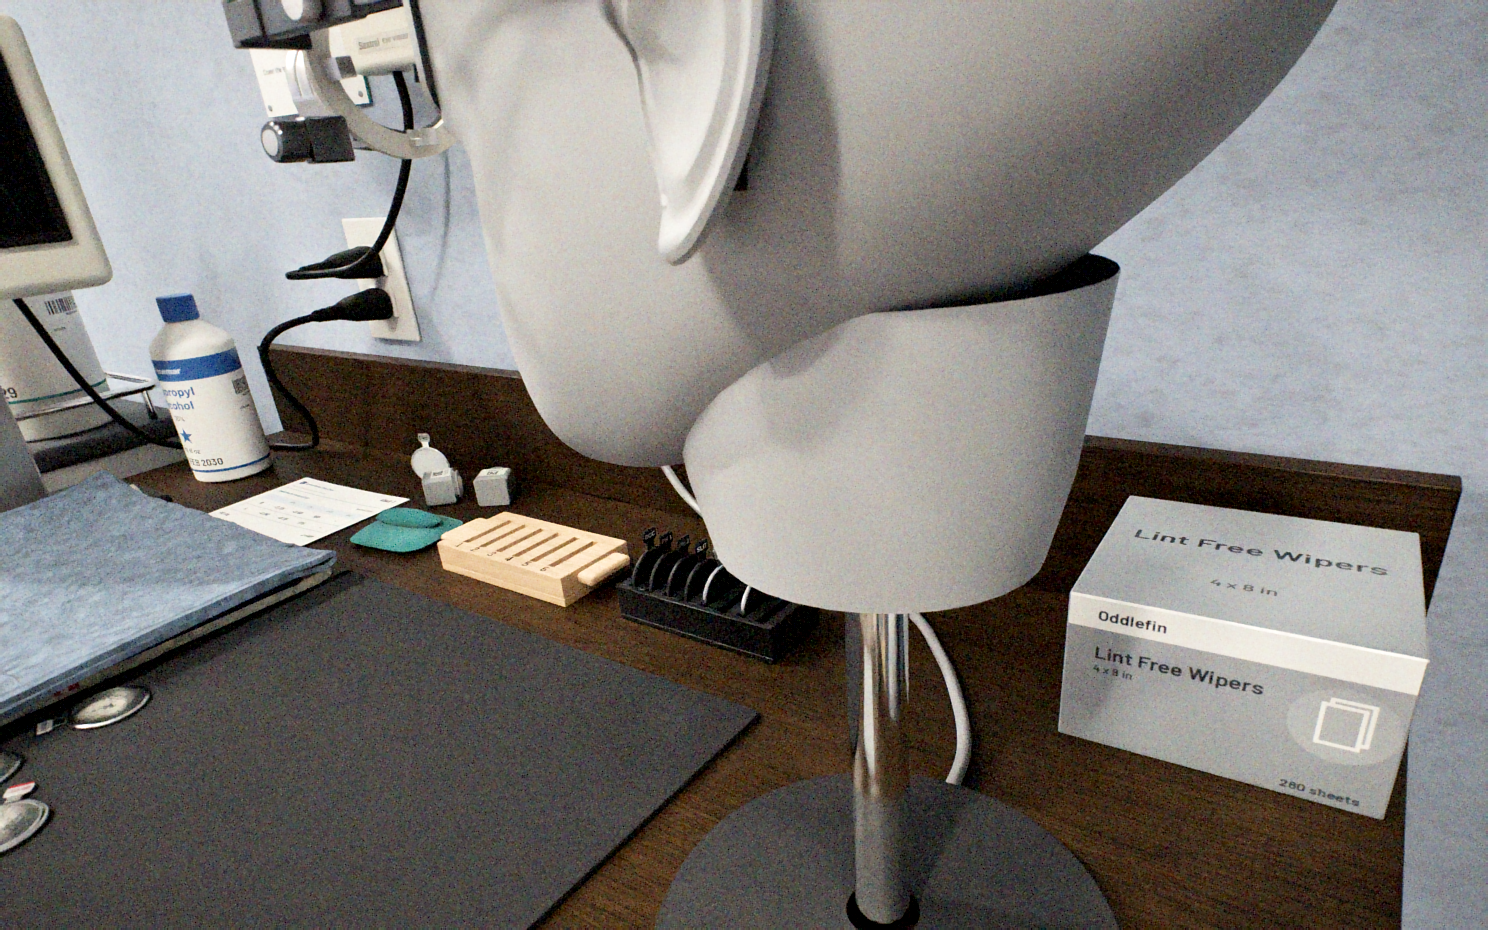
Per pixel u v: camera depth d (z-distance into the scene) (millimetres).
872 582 194
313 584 584
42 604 547
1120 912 304
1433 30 344
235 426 801
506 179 179
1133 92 128
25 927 329
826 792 353
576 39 149
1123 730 377
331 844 358
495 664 477
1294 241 396
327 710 448
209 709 457
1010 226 146
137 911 333
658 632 503
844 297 156
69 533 656
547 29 152
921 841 323
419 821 367
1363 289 389
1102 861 325
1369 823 332
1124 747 380
